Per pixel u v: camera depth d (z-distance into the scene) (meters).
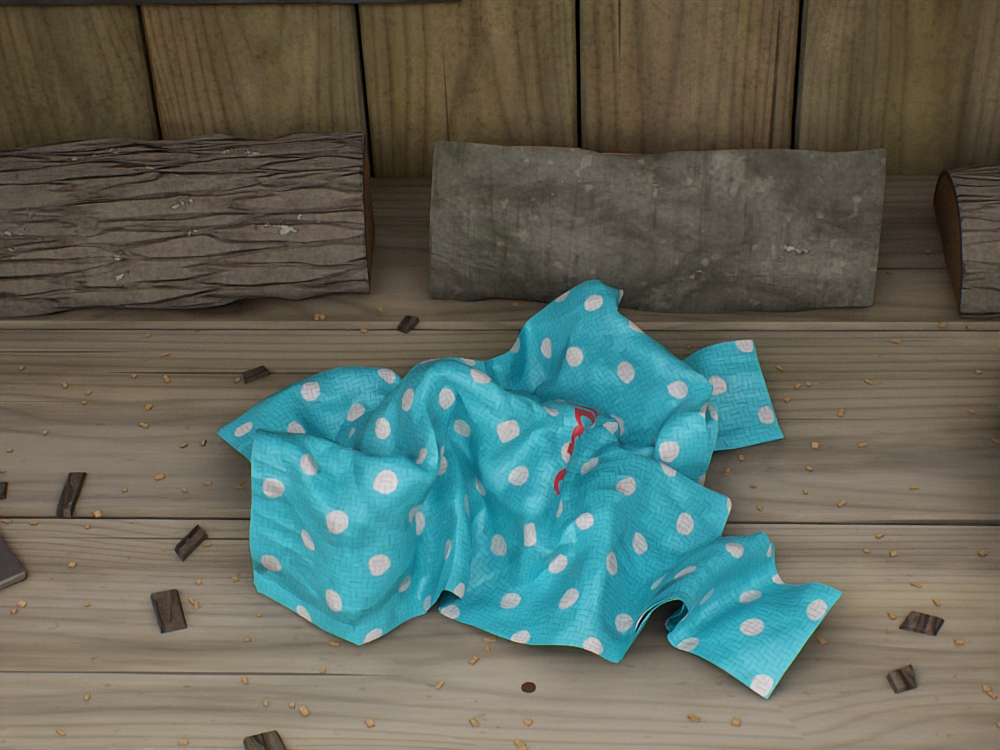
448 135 1.183
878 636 0.896
